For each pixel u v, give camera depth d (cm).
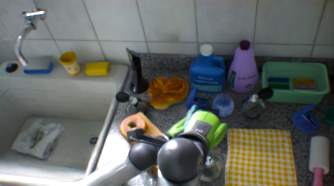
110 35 125.3
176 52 125.5
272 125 106.7
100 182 79.4
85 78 134.1
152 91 119.2
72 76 136.0
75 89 139.9
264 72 112.1
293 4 99.9
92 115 154.0
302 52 113.7
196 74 113.3
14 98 153.7
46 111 159.4
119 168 79.8
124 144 110.4
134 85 122.7
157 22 115.8
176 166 49.2
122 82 129.7
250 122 108.7
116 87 131.7
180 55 124.5
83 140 150.9
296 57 115.1
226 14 107.5
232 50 119.2
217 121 65.3
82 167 140.9
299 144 100.9
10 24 131.4
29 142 151.7
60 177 111.3
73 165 142.6
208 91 118.4
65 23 125.0
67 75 136.8
